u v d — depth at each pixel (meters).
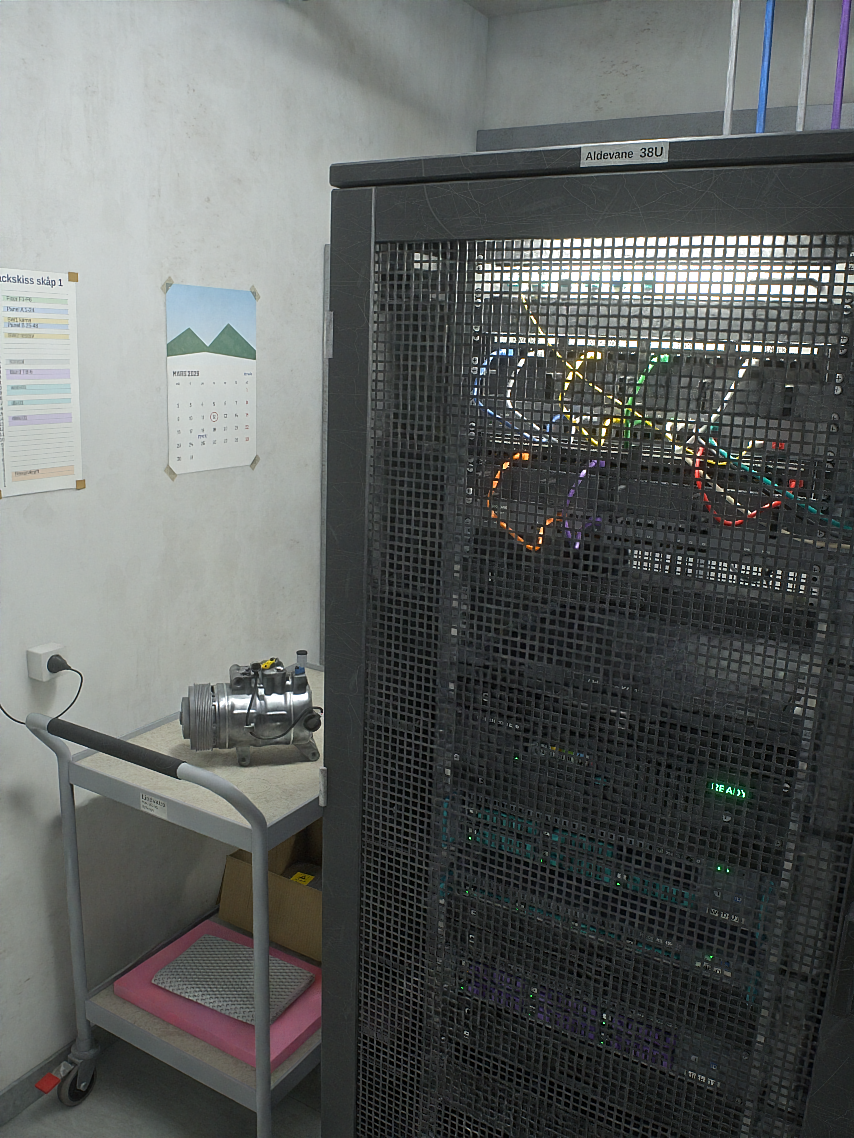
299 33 2.308
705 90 2.774
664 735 1.257
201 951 2.146
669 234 1.028
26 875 1.971
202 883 2.471
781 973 1.158
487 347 1.289
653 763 1.154
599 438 1.116
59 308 1.840
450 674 1.416
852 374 0.965
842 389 1.072
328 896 1.459
